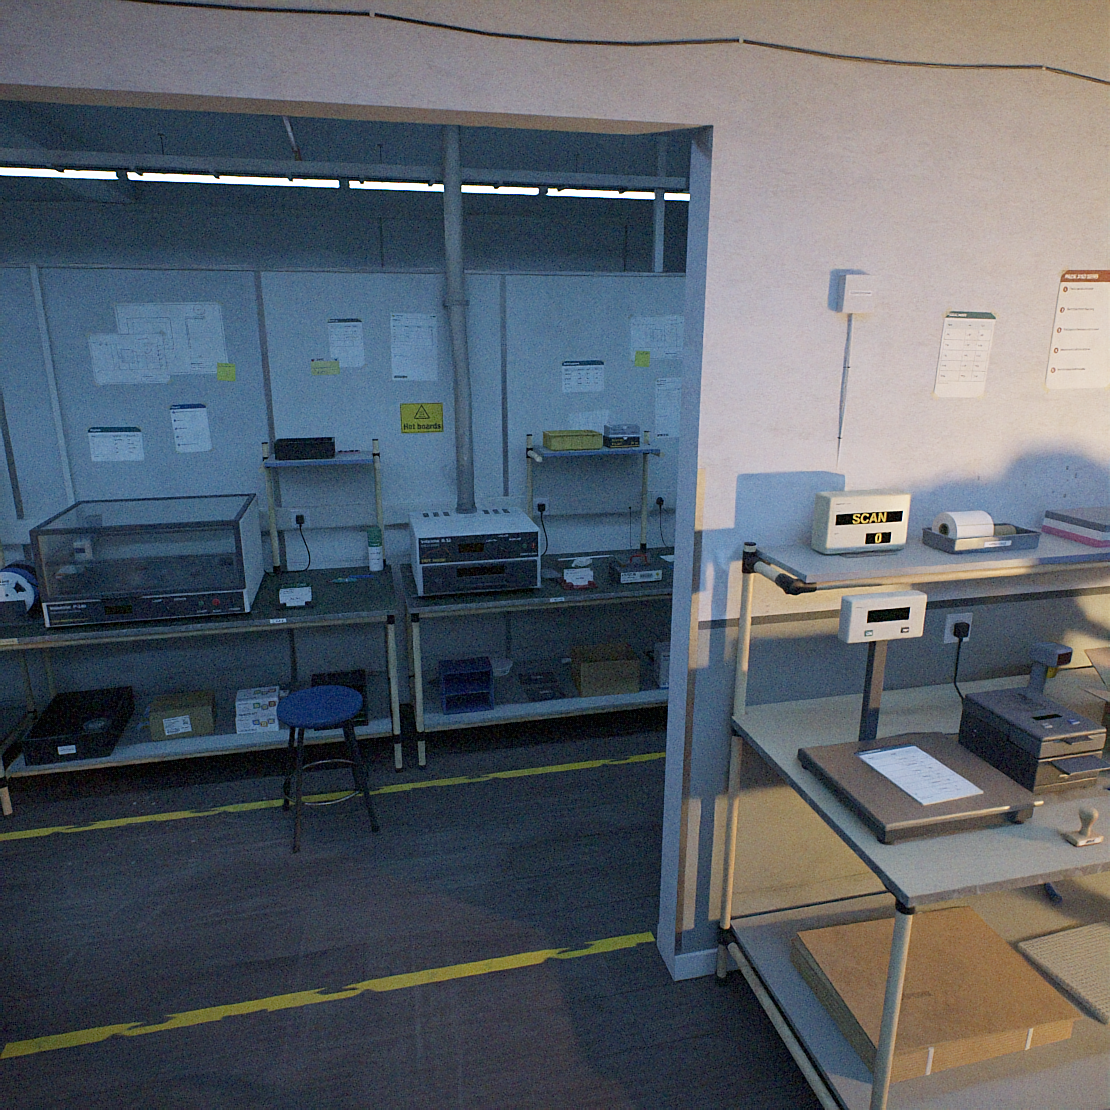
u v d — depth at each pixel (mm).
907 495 1901
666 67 1673
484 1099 1952
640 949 2427
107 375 3376
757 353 1882
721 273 1813
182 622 3052
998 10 1802
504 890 2687
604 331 3807
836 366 1936
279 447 3363
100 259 5813
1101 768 1635
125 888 2701
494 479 3871
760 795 2218
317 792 3266
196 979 2318
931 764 1701
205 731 3345
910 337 1961
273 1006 2223
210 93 1503
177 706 3313
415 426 3719
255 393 3527
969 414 2055
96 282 3280
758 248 1818
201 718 3327
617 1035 2129
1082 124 1919
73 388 3361
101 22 1437
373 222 6160
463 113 1630
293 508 3665
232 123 4216
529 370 3774
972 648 2254
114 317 3328
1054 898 2330
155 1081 2002
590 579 3481
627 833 2992
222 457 3564
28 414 3348
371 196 6110
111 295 3305
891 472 2047
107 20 1438
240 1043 2108
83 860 2846
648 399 3943
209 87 1500
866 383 1966
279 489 3655
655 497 4043
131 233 5815
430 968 2356
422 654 4019
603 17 1621
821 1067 1814
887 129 1814
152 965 2370
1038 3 1818
